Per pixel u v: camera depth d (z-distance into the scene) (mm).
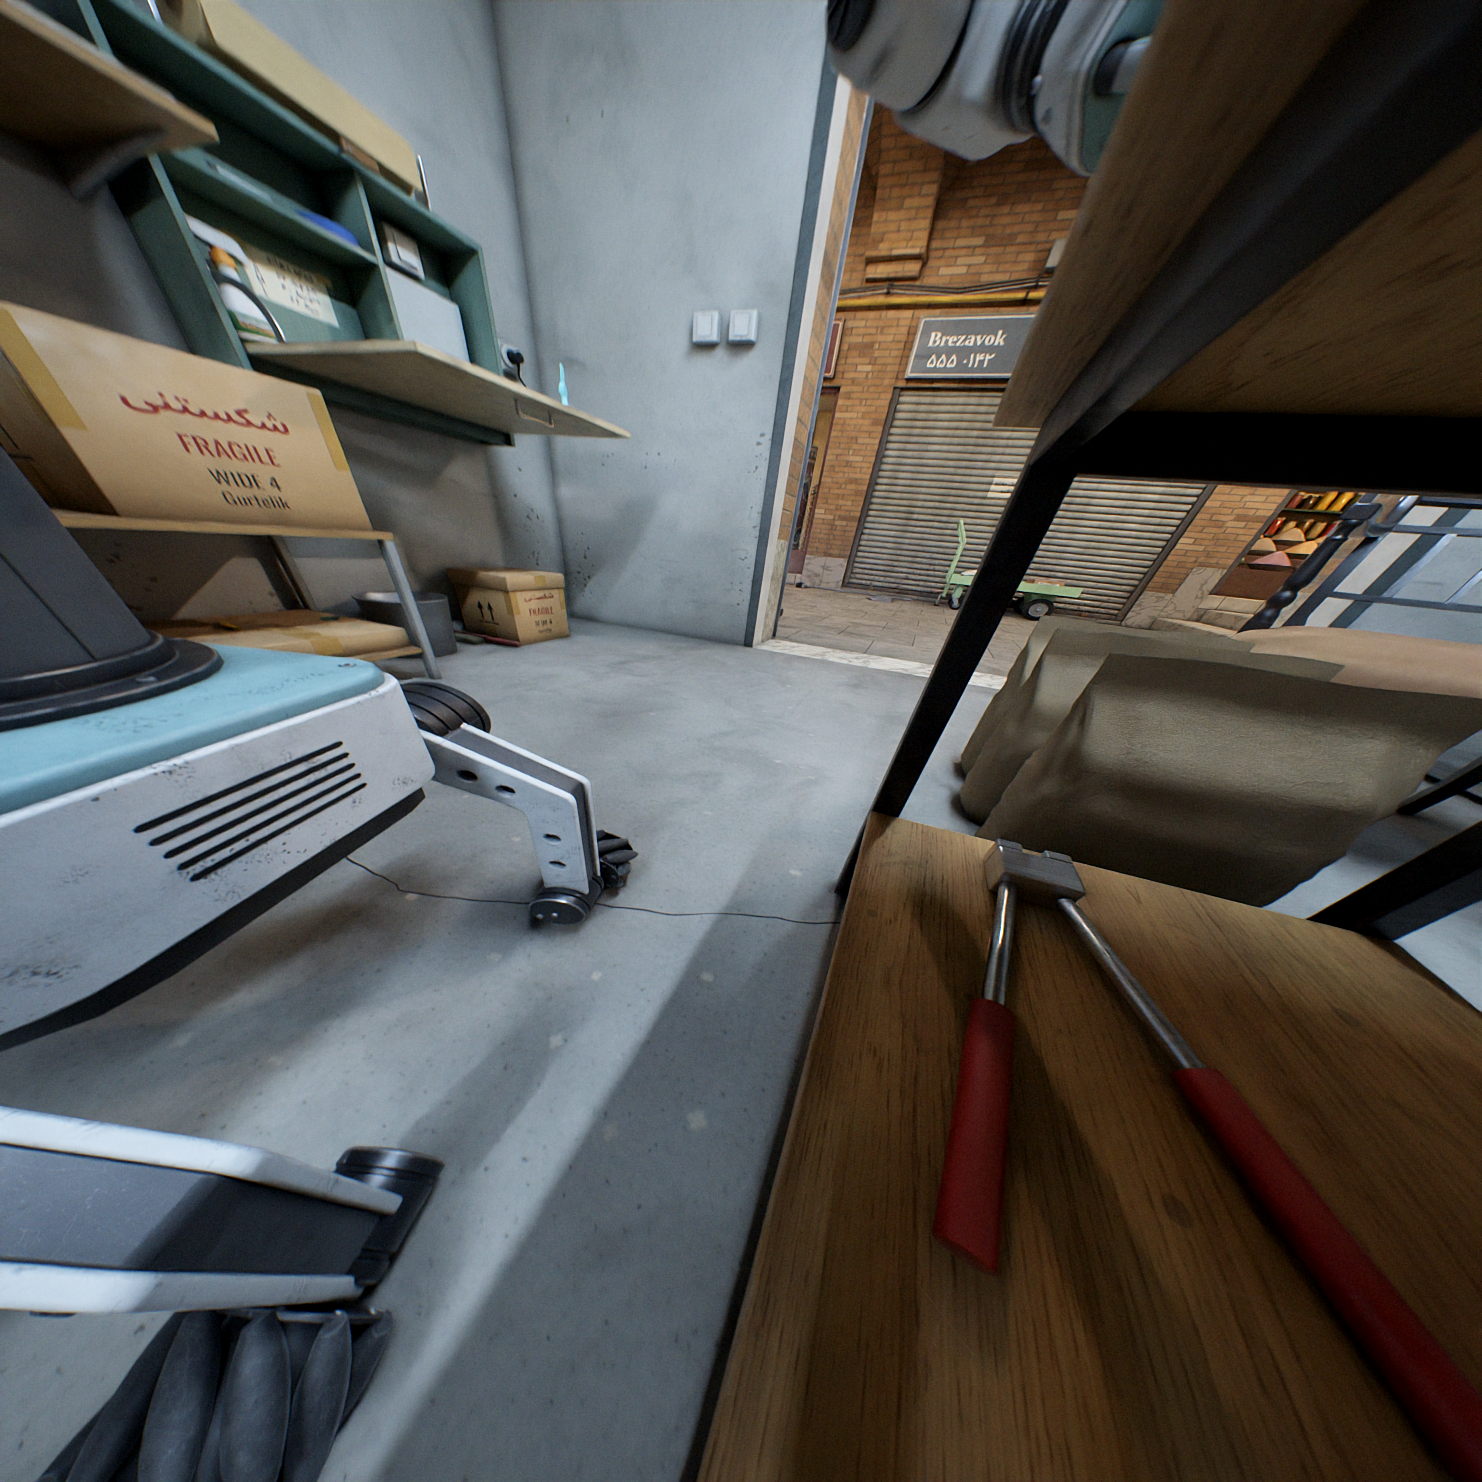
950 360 3652
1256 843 426
